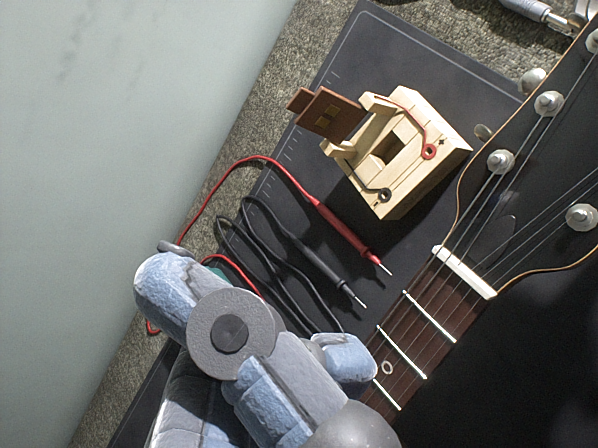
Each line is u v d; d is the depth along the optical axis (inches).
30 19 18.23
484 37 17.67
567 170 11.78
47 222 24.06
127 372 32.01
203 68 23.36
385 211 18.48
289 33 23.80
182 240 28.71
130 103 22.48
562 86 12.08
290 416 3.80
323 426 3.75
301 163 22.86
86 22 19.33
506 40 17.17
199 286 4.32
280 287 23.45
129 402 31.74
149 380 30.16
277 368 3.94
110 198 25.17
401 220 19.42
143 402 30.49
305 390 3.88
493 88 17.27
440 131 17.17
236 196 25.84
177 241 29.01
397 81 19.74
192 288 4.31
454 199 18.06
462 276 12.76
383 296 19.83
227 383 4.06
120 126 22.93
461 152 17.25
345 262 21.08
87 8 19.03
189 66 22.90
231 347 4.04
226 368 4.02
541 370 15.98
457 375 17.77
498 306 16.92
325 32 22.37
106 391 33.62
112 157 23.73
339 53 21.65
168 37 21.49
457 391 17.75
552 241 11.78
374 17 20.55
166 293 4.31
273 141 24.25
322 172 22.05
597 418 14.93
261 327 4.05
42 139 21.33
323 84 22.18
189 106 24.26
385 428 3.83
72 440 36.50
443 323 13.17
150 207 26.96
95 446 34.32
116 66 21.06
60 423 34.95
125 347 32.26
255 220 24.69
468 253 12.89
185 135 25.21
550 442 15.74
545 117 12.22
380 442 3.69
